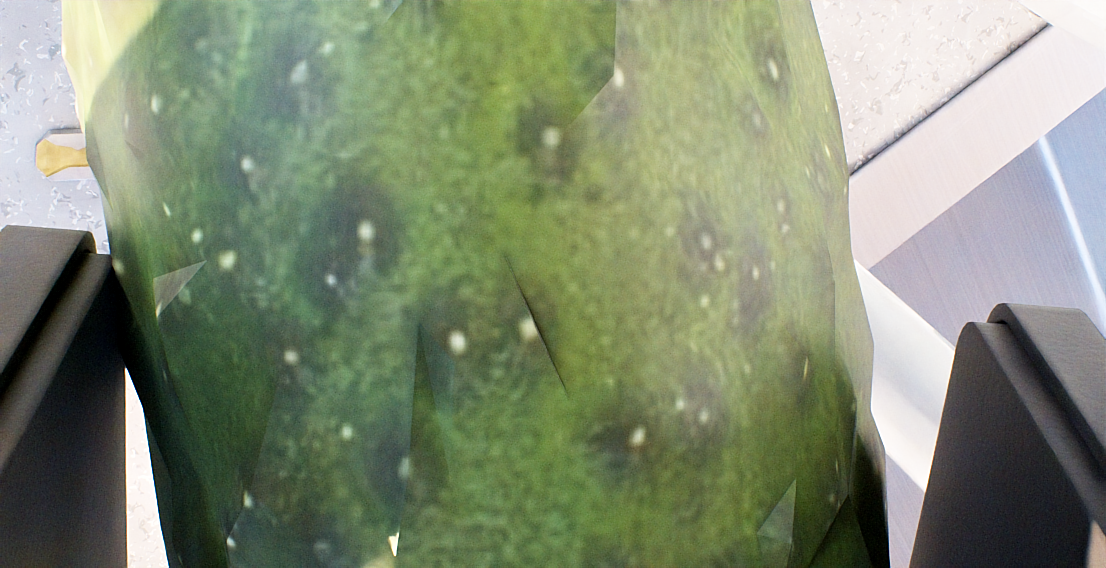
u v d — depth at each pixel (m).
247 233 0.084
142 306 0.095
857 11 0.321
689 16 0.089
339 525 0.086
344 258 0.082
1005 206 0.591
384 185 0.082
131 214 0.093
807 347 0.096
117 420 0.105
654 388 0.086
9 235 0.100
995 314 0.107
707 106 0.090
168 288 0.089
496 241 0.083
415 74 0.082
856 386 0.105
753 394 0.092
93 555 0.100
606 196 0.085
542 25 0.083
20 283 0.093
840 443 0.099
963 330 0.107
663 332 0.088
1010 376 0.098
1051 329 0.102
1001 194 0.587
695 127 0.089
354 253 0.082
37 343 0.090
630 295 0.086
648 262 0.087
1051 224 0.604
